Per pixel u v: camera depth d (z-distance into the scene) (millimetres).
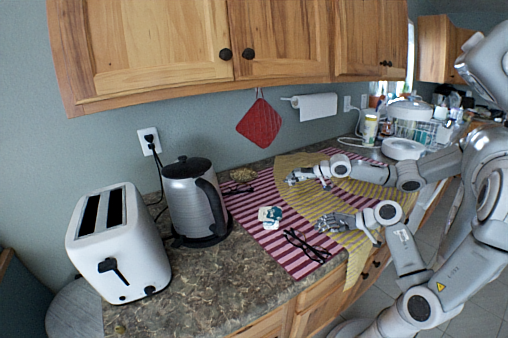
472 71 193
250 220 590
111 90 349
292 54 541
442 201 1708
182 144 792
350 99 1250
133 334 271
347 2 579
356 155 971
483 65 170
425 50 1581
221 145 884
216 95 796
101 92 340
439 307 188
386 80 880
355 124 1370
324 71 615
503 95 165
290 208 628
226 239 522
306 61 565
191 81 426
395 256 308
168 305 339
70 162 592
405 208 592
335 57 642
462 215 252
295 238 477
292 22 504
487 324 542
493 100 190
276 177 827
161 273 359
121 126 652
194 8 374
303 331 623
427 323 192
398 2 746
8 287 403
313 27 544
